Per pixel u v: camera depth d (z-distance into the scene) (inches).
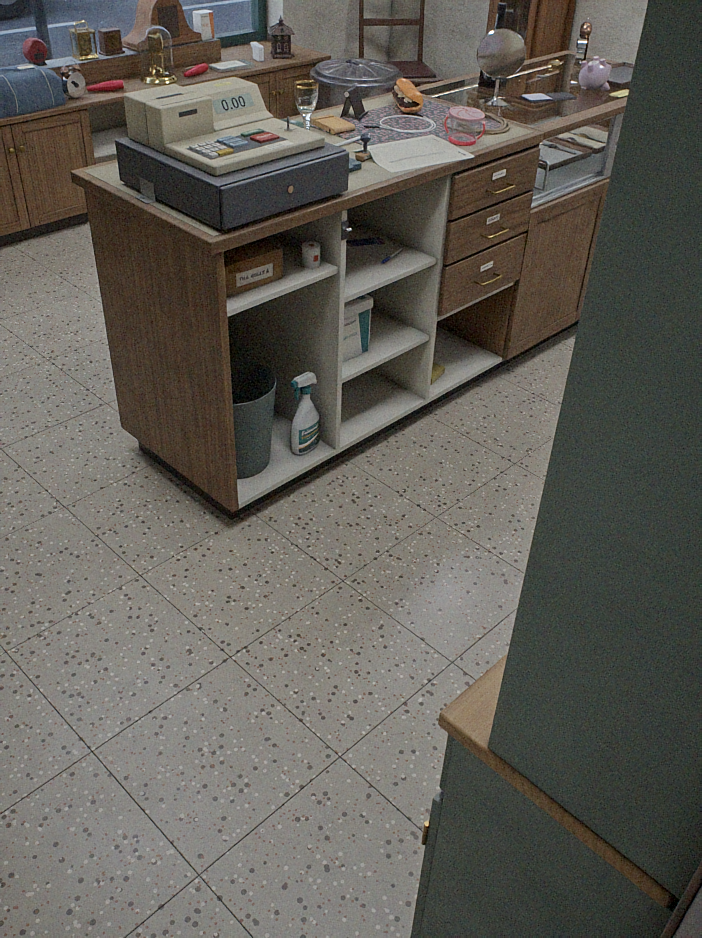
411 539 102.58
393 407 117.26
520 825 40.02
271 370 112.03
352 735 81.09
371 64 183.62
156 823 73.55
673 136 21.86
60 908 67.74
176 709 82.63
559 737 35.26
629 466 27.10
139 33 172.42
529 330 129.85
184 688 84.64
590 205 125.73
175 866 70.69
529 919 42.97
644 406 25.80
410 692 85.19
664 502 26.73
